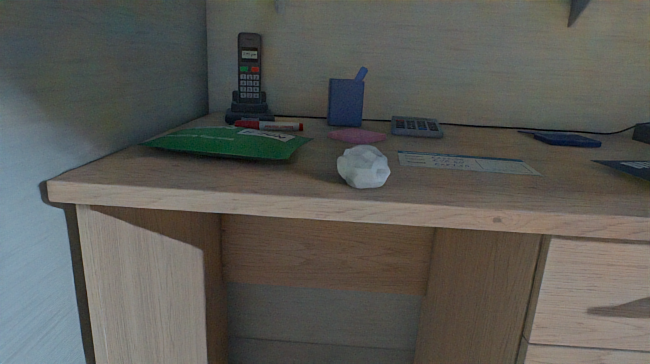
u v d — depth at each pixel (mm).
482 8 925
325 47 966
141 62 671
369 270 1049
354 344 1182
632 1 904
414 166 580
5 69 402
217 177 485
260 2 947
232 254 1058
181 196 441
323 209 436
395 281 1054
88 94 536
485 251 659
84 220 488
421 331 1086
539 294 483
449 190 480
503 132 915
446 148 714
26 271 446
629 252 463
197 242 867
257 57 849
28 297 451
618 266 468
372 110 1000
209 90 1007
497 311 596
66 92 493
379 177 466
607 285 475
